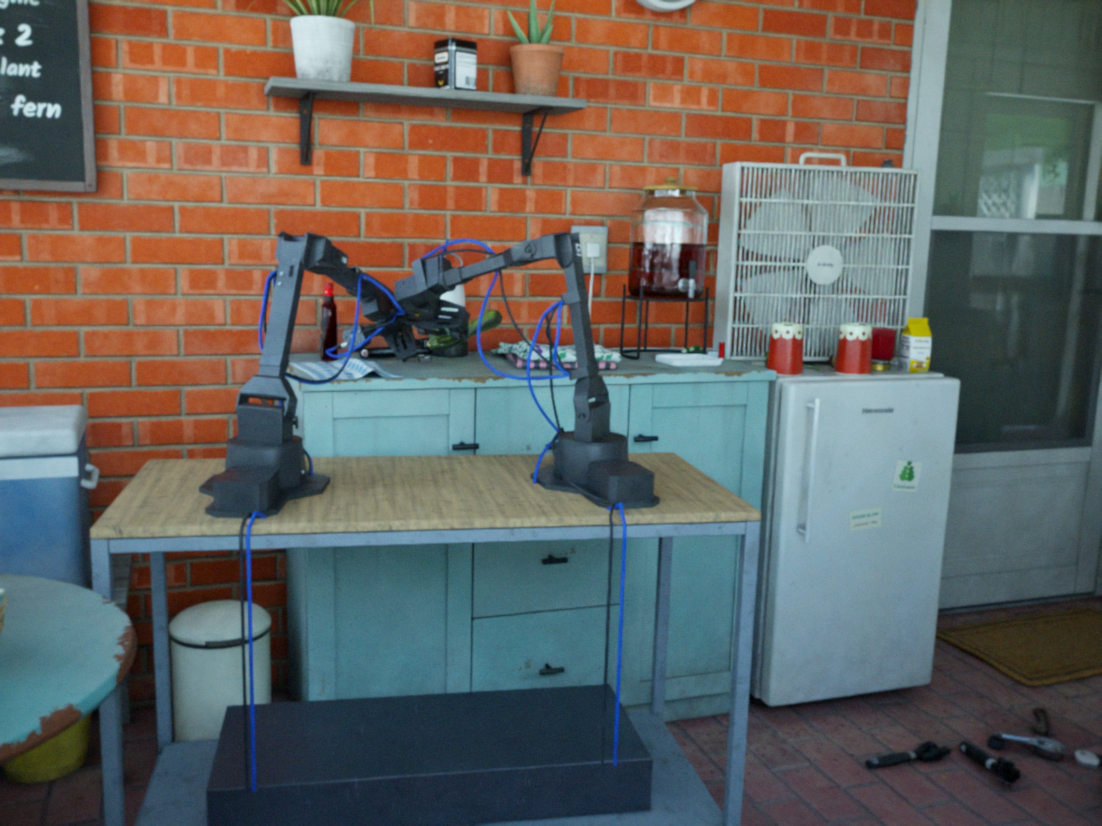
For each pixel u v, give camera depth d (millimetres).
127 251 2307
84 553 2112
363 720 1927
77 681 1012
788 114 2784
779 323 2446
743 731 1751
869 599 2528
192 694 2137
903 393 2453
